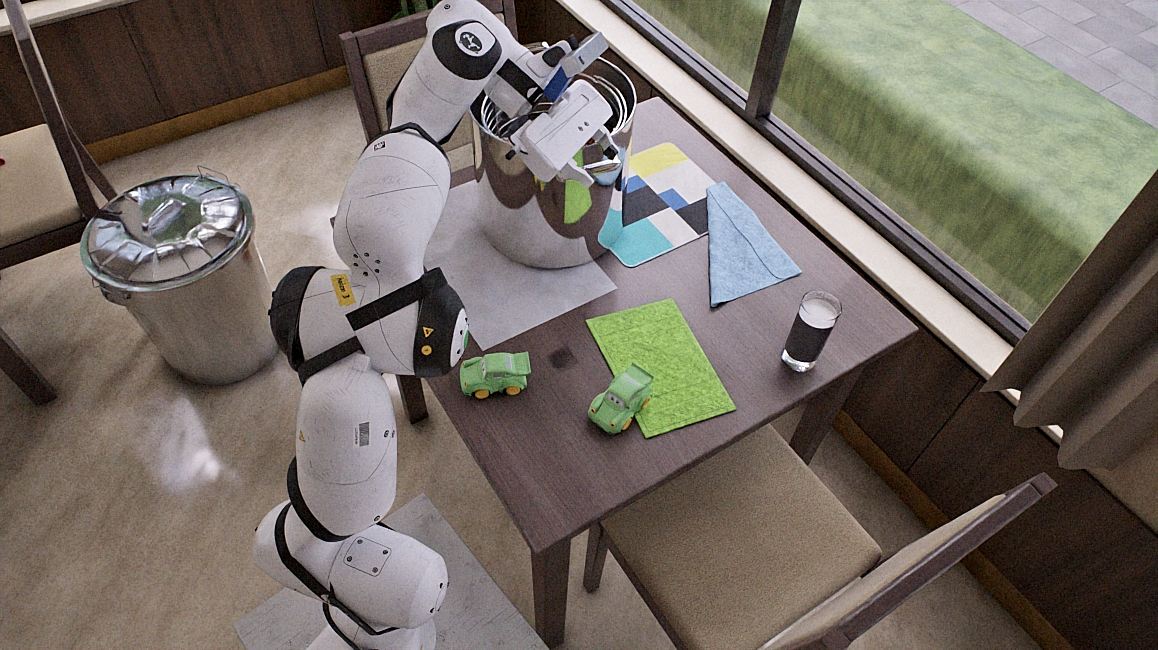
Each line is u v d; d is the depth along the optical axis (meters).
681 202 1.654
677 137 1.793
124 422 2.143
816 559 1.481
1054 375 1.406
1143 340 1.300
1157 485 1.416
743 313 1.473
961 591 1.919
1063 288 1.312
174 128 2.854
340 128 2.958
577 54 1.006
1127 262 1.264
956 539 1.024
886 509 2.051
